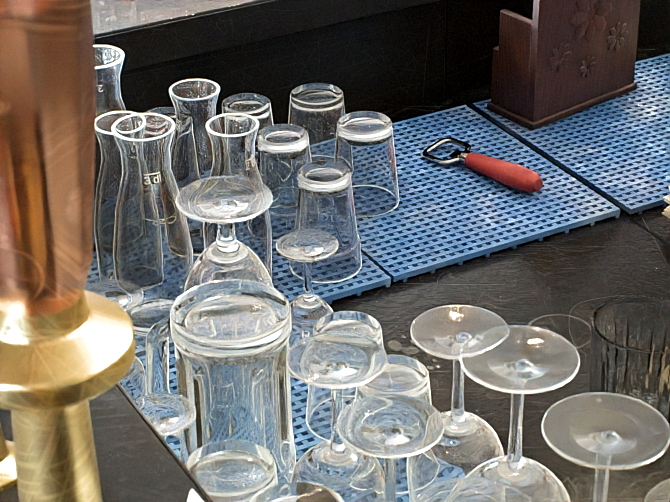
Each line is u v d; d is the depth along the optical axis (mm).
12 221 742
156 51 1602
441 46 1796
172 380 1344
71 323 788
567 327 1419
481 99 1815
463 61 1819
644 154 1678
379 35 1750
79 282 782
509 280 1487
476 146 1697
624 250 1530
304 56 1715
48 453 820
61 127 728
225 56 1670
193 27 1611
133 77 1629
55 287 768
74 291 781
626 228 1565
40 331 781
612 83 1783
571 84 1741
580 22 1709
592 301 1455
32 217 744
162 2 1636
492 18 1813
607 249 1532
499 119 1752
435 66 1803
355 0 1688
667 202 1563
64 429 816
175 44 1609
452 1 1777
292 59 1710
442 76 1814
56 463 823
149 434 1023
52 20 700
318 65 1729
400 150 1697
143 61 1600
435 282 1485
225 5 1627
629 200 1594
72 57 716
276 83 1713
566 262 1513
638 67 1861
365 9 1699
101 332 798
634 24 1769
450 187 1621
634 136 1713
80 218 760
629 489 1229
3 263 759
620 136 1717
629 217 1585
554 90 1727
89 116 745
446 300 1459
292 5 1654
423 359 1380
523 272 1499
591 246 1537
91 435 836
